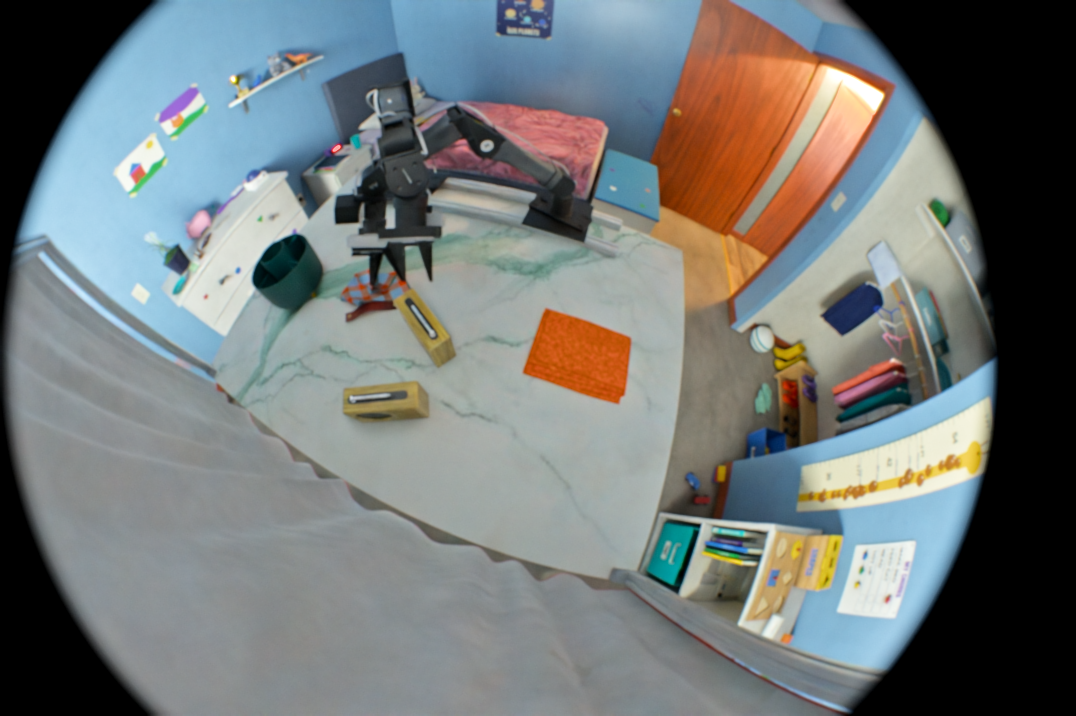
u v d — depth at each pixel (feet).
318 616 0.421
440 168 5.600
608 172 5.050
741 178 4.788
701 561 2.541
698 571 2.487
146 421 0.556
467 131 1.432
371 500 4.072
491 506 1.667
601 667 0.520
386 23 3.677
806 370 4.049
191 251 2.826
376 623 0.524
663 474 1.718
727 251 6.450
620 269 2.405
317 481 1.364
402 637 0.497
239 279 3.499
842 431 2.182
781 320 4.611
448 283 2.319
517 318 2.187
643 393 1.953
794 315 4.251
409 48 4.741
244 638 0.201
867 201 1.211
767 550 1.541
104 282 1.262
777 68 1.650
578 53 4.110
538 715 0.274
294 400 1.913
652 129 5.296
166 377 0.995
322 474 4.191
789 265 3.410
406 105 1.221
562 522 1.621
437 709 0.244
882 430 1.048
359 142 4.934
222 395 1.827
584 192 5.127
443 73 5.526
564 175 2.006
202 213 2.758
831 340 3.579
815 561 1.170
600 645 0.648
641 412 1.898
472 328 2.152
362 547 0.922
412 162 1.067
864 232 1.700
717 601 2.229
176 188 2.115
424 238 1.409
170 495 0.387
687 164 5.401
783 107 2.388
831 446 1.864
